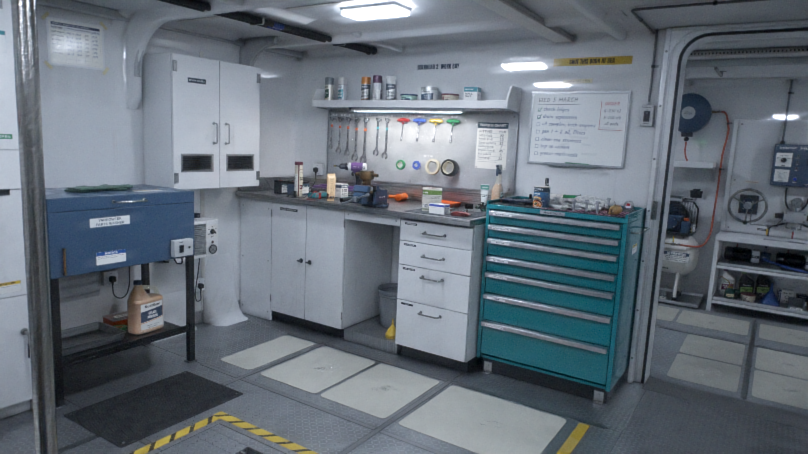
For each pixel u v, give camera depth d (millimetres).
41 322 1370
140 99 3371
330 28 3450
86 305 3300
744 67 4235
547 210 3029
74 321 3253
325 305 3805
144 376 3086
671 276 5427
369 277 3952
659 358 3707
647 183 3178
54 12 2971
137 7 3102
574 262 2984
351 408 2829
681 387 3256
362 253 3850
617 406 2985
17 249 2503
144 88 3409
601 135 3278
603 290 2931
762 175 4931
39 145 1319
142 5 3046
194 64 3369
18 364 2559
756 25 2791
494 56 3588
